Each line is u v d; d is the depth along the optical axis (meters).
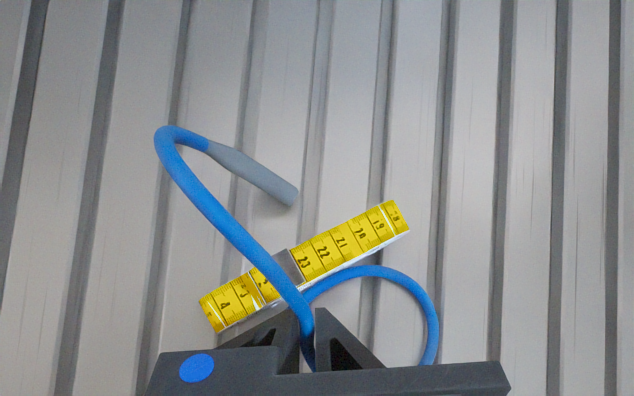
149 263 0.164
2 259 0.163
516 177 0.190
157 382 0.081
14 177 0.166
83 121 0.164
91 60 0.167
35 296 0.156
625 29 0.206
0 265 0.162
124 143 0.166
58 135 0.163
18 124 0.166
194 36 0.186
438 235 0.193
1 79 0.161
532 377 0.183
